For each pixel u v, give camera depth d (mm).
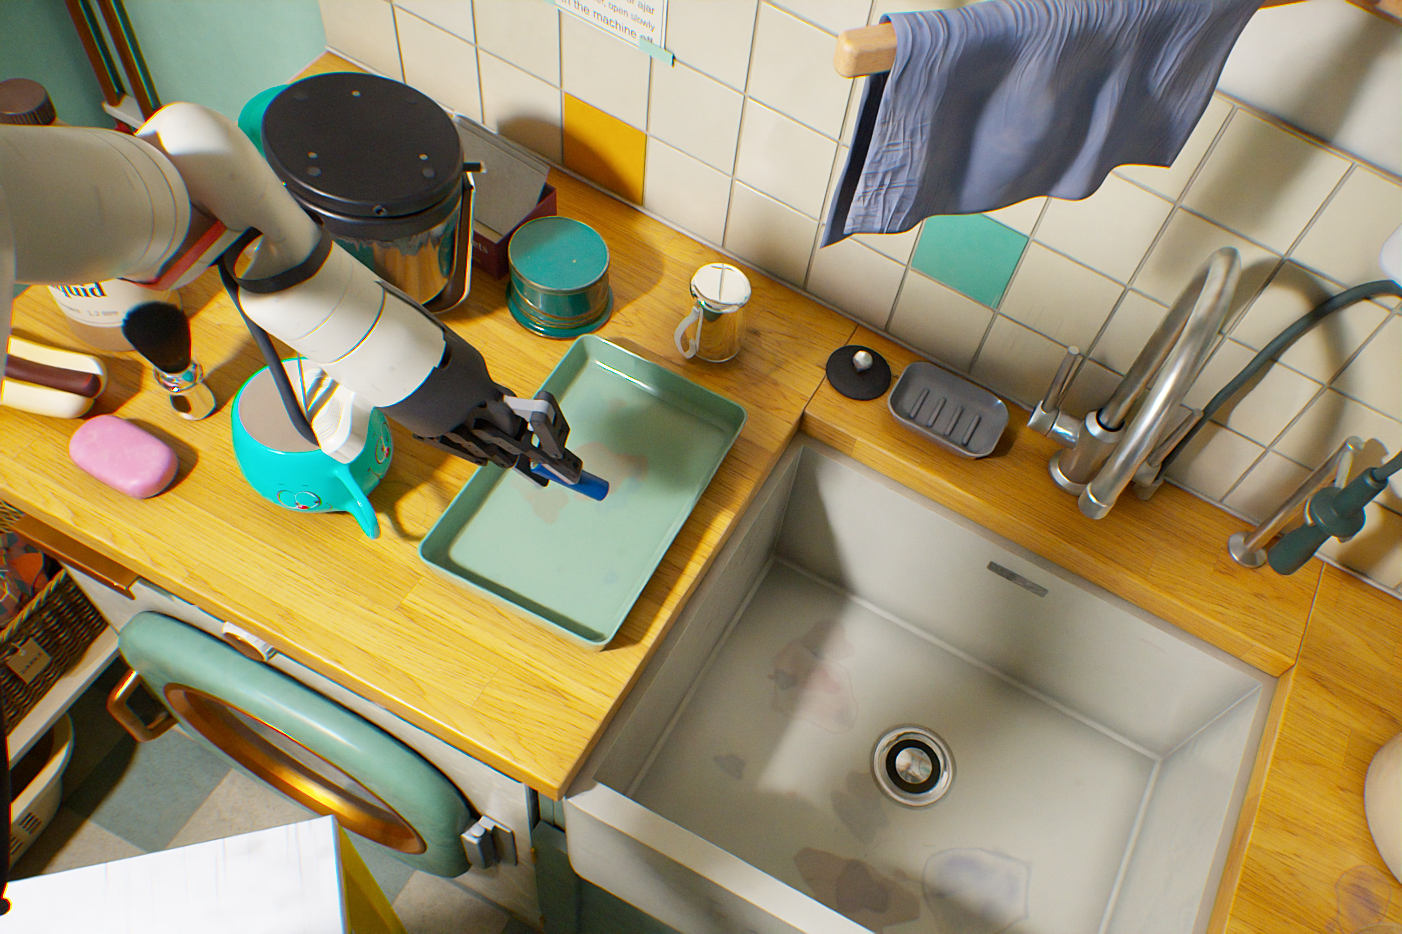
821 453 1219
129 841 1704
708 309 1125
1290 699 1139
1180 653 1210
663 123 1171
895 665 1374
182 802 1744
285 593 992
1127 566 1178
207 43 1411
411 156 973
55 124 904
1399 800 1041
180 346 971
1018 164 697
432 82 1274
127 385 1057
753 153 1149
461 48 1215
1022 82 644
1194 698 1261
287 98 964
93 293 1000
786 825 1255
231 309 1118
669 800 1243
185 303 1111
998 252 1109
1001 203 731
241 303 705
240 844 898
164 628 1216
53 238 493
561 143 1259
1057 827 1315
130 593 1116
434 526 1010
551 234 1152
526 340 1168
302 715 1189
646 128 1188
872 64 586
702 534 1099
